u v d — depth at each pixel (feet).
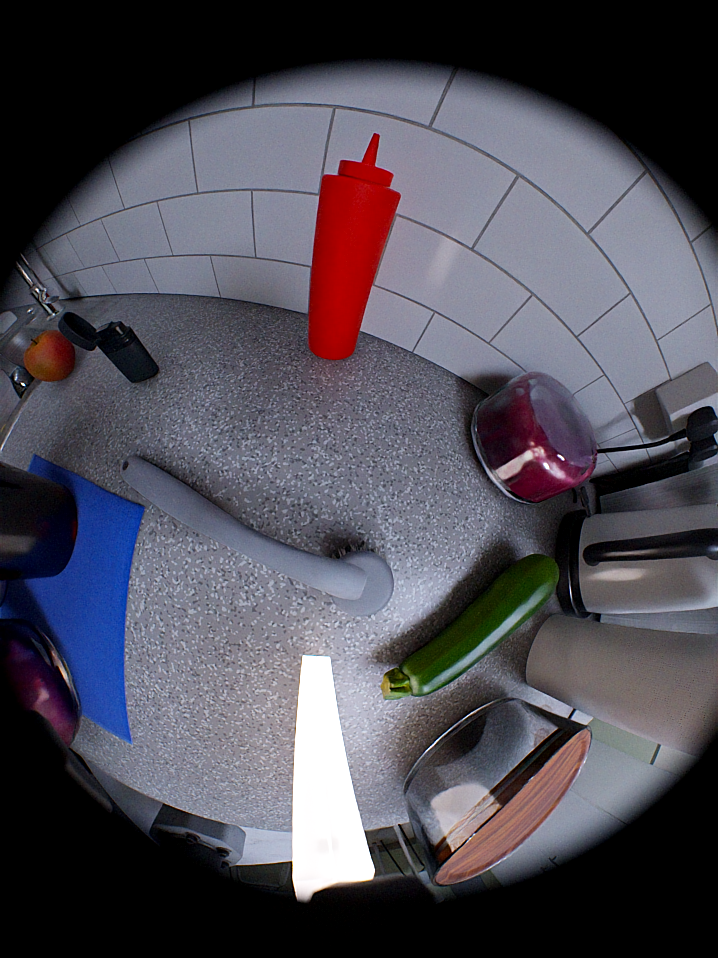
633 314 0.245
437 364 0.780
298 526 0.455
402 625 0.454
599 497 0.966
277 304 0.622
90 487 0.269
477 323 0.554
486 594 0.475
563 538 0.694
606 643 0.318
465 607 0.516
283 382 0.548
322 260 0.312
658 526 0.345
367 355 0.679
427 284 0.478
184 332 0.484
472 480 0.651
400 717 0.363
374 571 0.364
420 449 0.620
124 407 0.357
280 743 0.257
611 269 0.191
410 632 0.453
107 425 0.324
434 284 0.472
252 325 0.578
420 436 0.635
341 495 0.508
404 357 0.736
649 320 0.221
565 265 0.260
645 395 0.422
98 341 0.201
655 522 0.363
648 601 0.310
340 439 0.550
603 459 0.868
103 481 0.294
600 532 0.564
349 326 0.508
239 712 0.263
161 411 0.404
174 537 0.349
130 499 0.322
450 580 0.527
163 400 0.412
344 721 0.327
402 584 0.487
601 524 0.583
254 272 0.480
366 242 0.274
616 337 0.341
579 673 0.323
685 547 0.181
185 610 0.310
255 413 0.496
